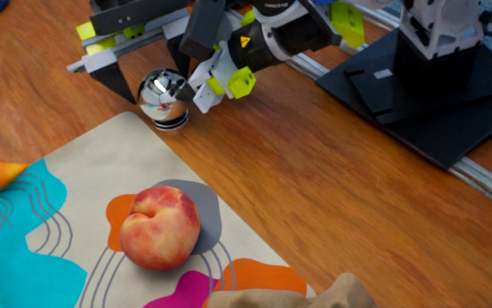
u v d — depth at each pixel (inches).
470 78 26.91
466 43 25.08
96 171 27.50
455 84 26.83
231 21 34.85
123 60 33.94
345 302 19.32
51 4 39.46
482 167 24.51
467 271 21.93
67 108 31.25
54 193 26.74
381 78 28.39
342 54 32.33
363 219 24.12
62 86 32.70
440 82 26.26
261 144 27.86
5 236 25.20
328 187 25.54
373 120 26.92
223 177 26.56
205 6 23.07
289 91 30.48
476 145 26.48
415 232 23.41
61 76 33.40
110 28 24.77
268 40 23.02
